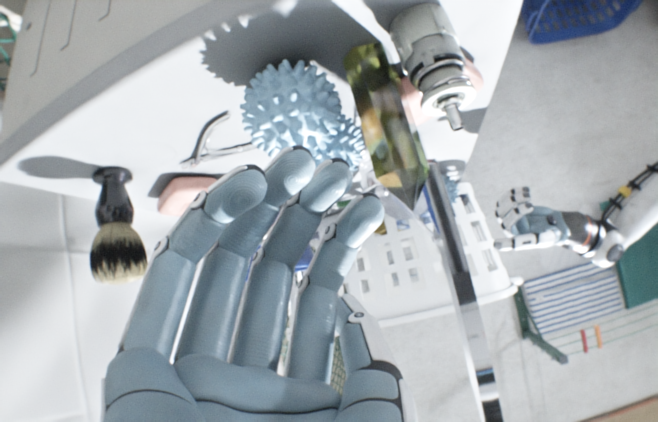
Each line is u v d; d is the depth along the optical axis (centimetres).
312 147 21.9
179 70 20.7
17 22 35.5
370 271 72.9
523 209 41.5
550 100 138.9
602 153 129.5
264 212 11.8
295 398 9.4
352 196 66.7
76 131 23.4
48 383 31.5
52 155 25.4
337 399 10.2
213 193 9.8
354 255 13.9
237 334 11.8
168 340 8.8
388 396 9.0
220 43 19.3
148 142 28.6
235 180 9.4
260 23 18.5
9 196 33.1
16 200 33.9
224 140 32.2
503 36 23.8
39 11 27.9
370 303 71.2
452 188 61.1
